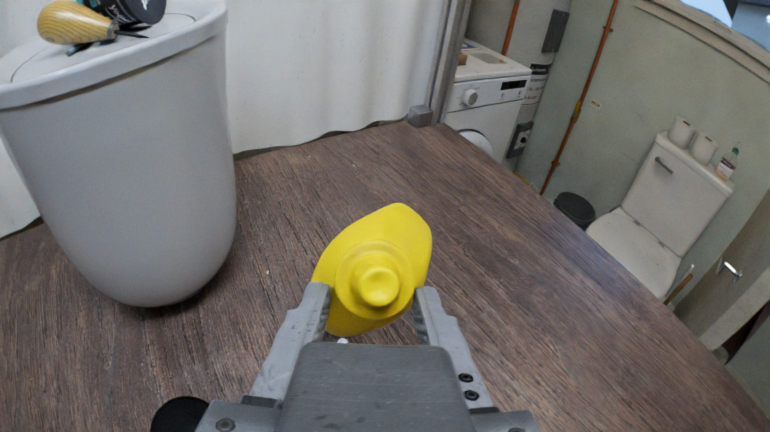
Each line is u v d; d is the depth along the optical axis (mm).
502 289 468
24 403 229
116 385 291
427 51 734
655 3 1130
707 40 995
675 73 1191
